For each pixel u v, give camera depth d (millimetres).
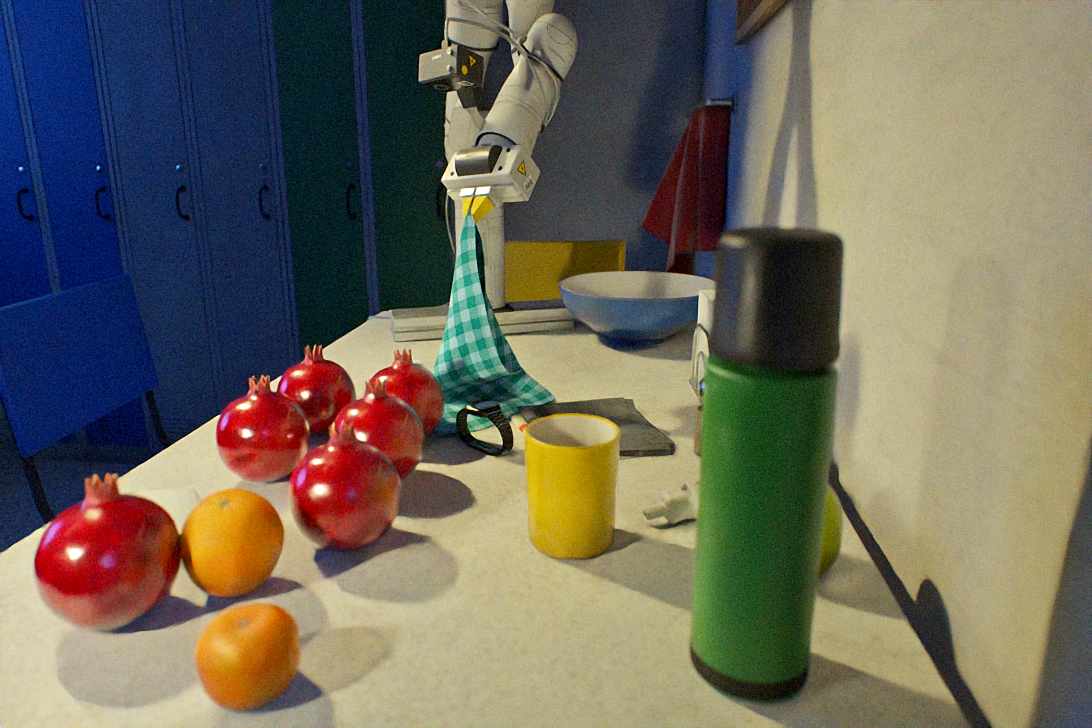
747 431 405
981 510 482
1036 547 417
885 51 690
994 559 464
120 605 493
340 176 2345
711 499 433
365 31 2220
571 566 598
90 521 495
